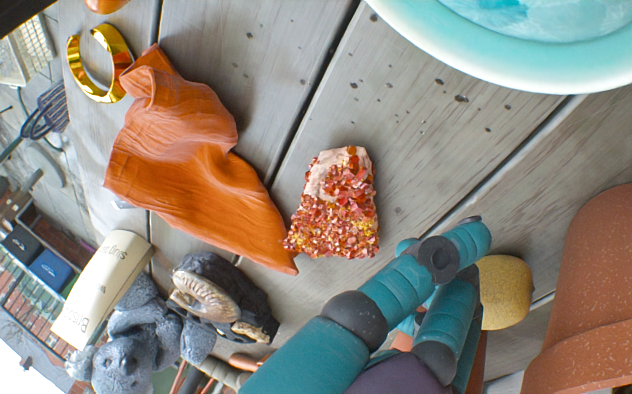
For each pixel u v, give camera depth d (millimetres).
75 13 231
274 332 448
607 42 74
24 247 3184
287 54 201
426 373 111
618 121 149
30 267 3114
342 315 120
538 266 235
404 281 128
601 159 167
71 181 2655
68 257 3683
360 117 212
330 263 323
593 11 62
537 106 165
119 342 514
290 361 110
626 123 148
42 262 3196
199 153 259
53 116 1747
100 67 263
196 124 212
